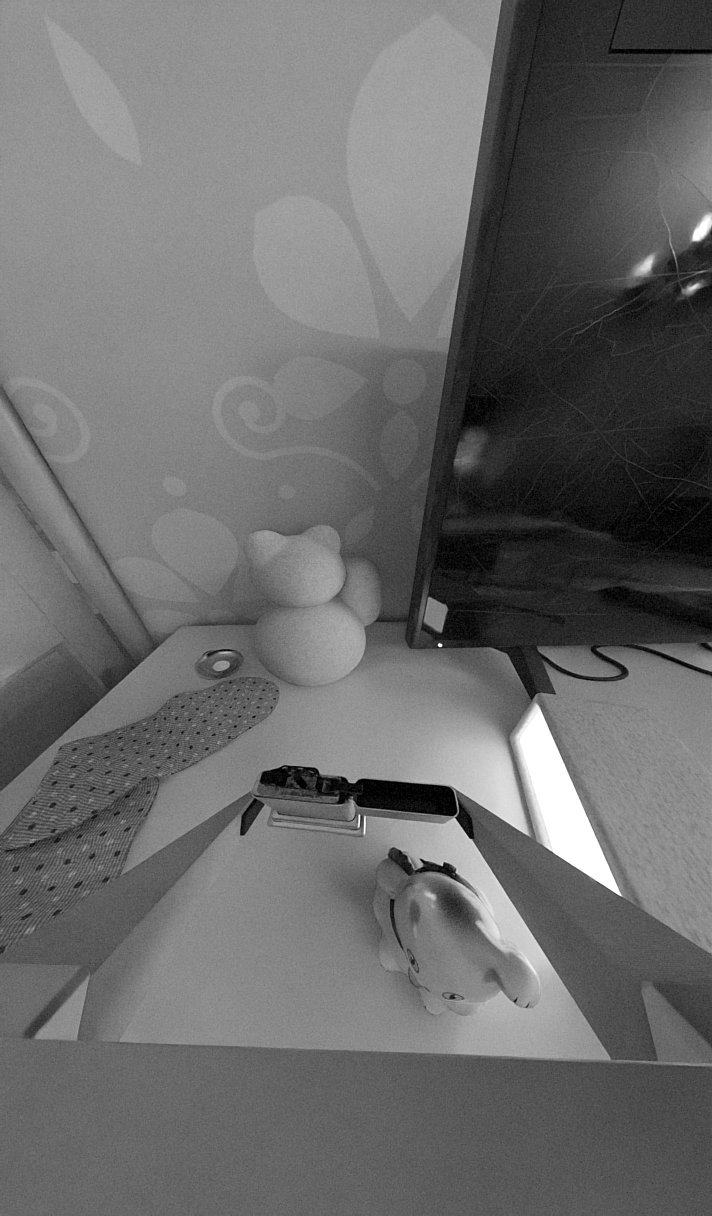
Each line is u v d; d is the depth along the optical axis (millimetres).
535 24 101
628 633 284
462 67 191
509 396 165
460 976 96
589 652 366
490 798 198
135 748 236
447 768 220
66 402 295
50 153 207
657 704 279
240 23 180
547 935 66
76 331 263
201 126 202
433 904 108
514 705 281
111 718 272
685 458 187
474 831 106
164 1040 113
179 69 189
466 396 165
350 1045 112
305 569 228
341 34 183
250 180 216
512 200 123
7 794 205
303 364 281
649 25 101
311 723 263
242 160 211
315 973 128
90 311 256
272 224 229
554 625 276
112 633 1134
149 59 187
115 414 302
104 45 184
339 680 320
